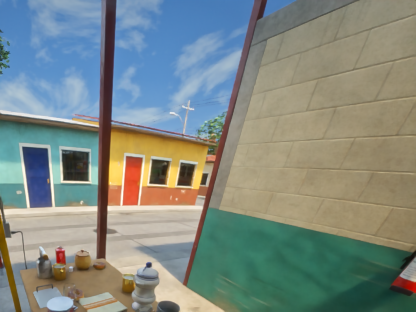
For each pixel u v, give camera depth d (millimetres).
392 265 1283
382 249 1309
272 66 1594
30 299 1089
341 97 1309
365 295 1428
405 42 1036
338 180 1426
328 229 1538
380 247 1315
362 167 1306
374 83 1171
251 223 2056
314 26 1327
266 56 1610
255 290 2168
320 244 1603
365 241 1373
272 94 1644
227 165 2135
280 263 1898
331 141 1408
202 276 2771
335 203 1469
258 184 1914
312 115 1462
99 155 1678
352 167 1347
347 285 1507
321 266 1627
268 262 1992
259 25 1593
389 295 1321
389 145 1183
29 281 1263
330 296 1613
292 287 1849
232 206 2193
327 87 1355
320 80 1376
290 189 1699
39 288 1194
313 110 1450
